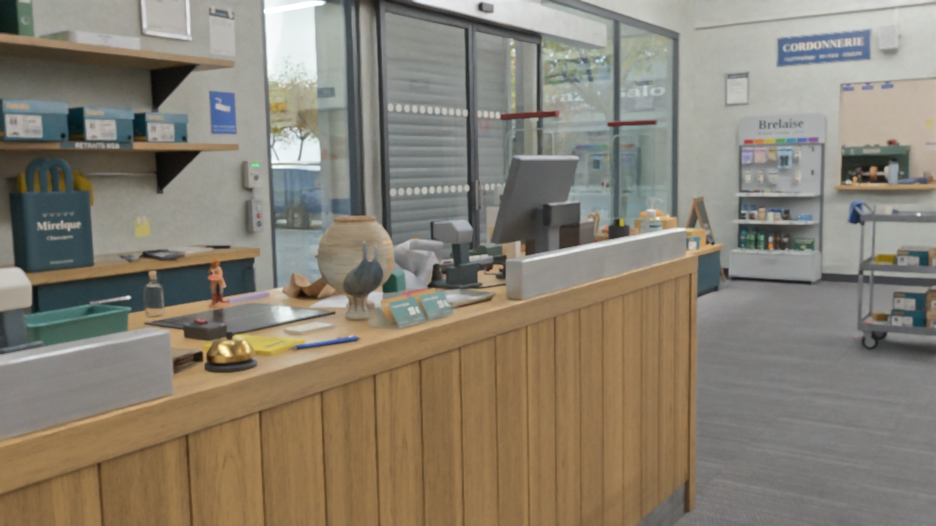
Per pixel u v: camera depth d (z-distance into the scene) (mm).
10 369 1035
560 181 2521
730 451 3695
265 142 4352
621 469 2552
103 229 3630
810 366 5195
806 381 4843
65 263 3090
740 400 4483
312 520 1471
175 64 3615
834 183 8714
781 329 6358
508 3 5879
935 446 3707
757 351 5636
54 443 1073
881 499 3141
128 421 1158
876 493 3198
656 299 2719
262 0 4317
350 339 1579
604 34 7135
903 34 8230
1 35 2920
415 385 1695
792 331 6275
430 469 1750
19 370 1044
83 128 3170
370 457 1591
